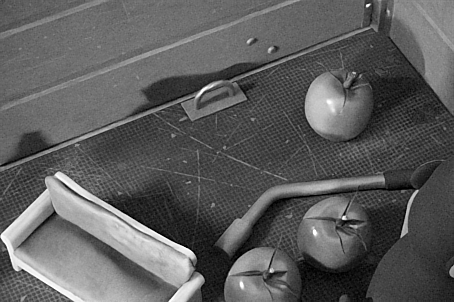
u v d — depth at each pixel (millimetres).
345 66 1407
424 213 977
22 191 1283
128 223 1150
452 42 1299
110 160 1312
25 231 1182
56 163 1307
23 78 1207
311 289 1215
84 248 1179
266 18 1335
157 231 1255
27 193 1281
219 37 1318
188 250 1124
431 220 971
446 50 1313
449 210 959
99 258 1172
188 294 1134
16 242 1177
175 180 1297
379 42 1433
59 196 1174
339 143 1334
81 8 1171
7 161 1300
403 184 1282
